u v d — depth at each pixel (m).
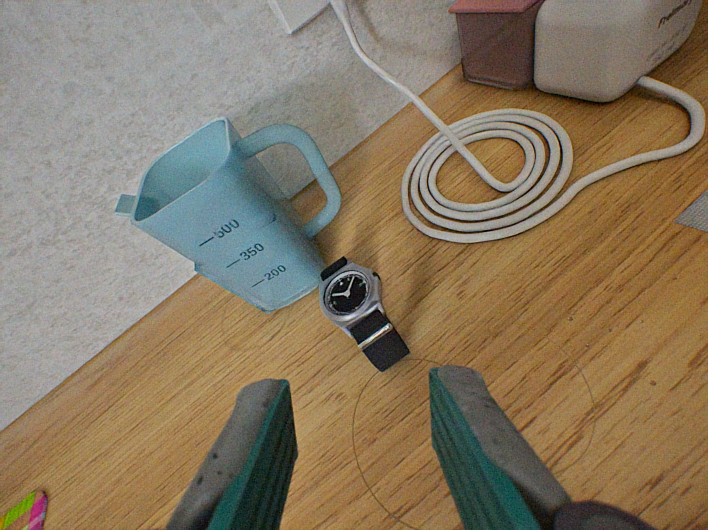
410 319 0.204
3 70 0.199
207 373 0.252
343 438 0.179
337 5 0.237
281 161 0.323
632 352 0.147
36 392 0.330
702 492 0.115
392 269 0.232
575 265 0.179
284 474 0.074
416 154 0.287
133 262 0.305
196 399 0.241
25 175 0.232
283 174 0.332
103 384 0.300
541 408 0.149
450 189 0.253
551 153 0.225
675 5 0.194
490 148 0.260
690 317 0.145
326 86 0.303
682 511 0.115
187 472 0.209
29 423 0.315
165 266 0.323
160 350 0.293
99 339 0.332
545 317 0.171
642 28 0.191
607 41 0.200
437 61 0.348
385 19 0.296
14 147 0.221
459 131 0.284
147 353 0.299
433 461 0.155
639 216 0.179
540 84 0.259
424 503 0.148
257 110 0.285
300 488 0.174
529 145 0.236
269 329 0.250
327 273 0.200
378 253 0.247
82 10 0.201
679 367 0.137
